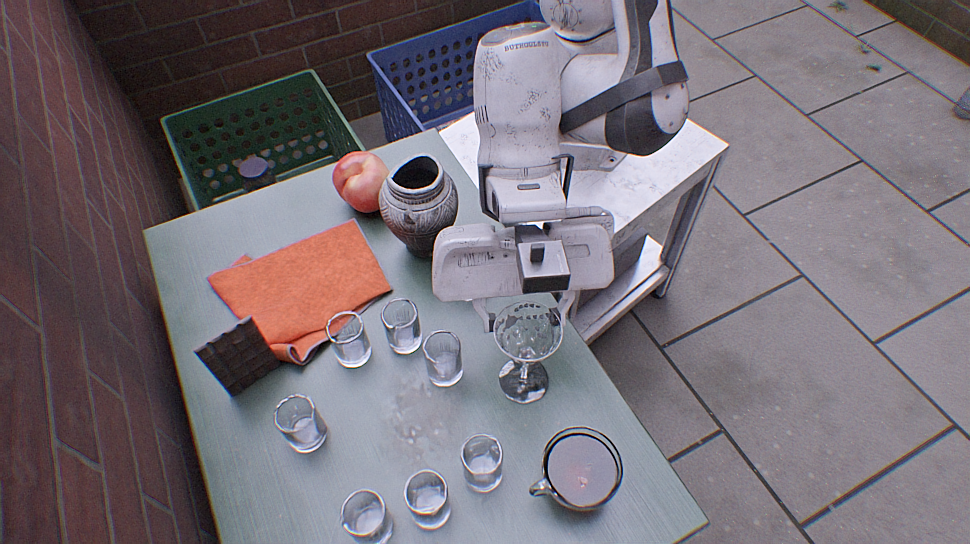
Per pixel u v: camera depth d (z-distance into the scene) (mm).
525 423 751
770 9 2286
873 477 1285
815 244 1643
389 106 1809
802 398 1387
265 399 772
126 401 682
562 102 635
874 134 1889
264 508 695
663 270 1427
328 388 780
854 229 1672
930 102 1974
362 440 740
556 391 776
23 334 520
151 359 834
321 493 704
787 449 1320
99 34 1424
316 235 922
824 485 1275
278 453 732
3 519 395
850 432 1341
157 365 849
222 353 708
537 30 579
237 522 687
